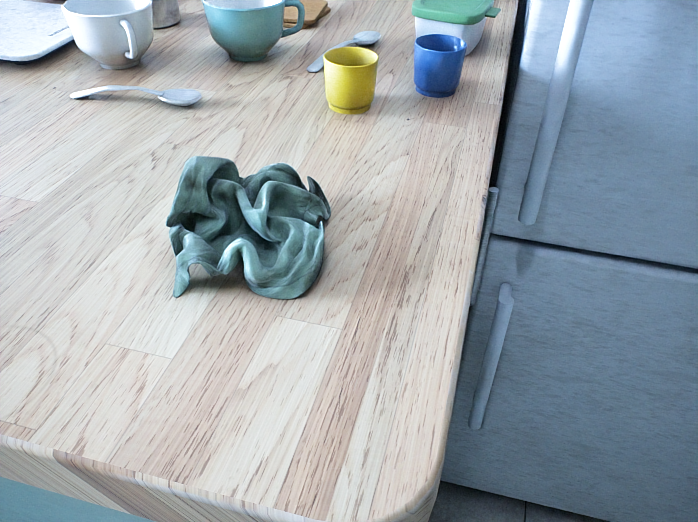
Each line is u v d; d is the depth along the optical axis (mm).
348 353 343
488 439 1121
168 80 632
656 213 766
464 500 1258
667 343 884
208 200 403
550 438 1076
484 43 746
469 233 436
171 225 406
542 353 958
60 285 381
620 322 883
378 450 294
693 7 618
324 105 595
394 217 449
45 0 835
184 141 530
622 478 1092
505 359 987
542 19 662
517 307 915
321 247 385
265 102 597
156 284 384
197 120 562
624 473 1083
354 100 569
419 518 286
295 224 409
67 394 315
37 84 616
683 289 823
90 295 374
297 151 522
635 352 910
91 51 623
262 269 375
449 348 348
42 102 584
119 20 603
